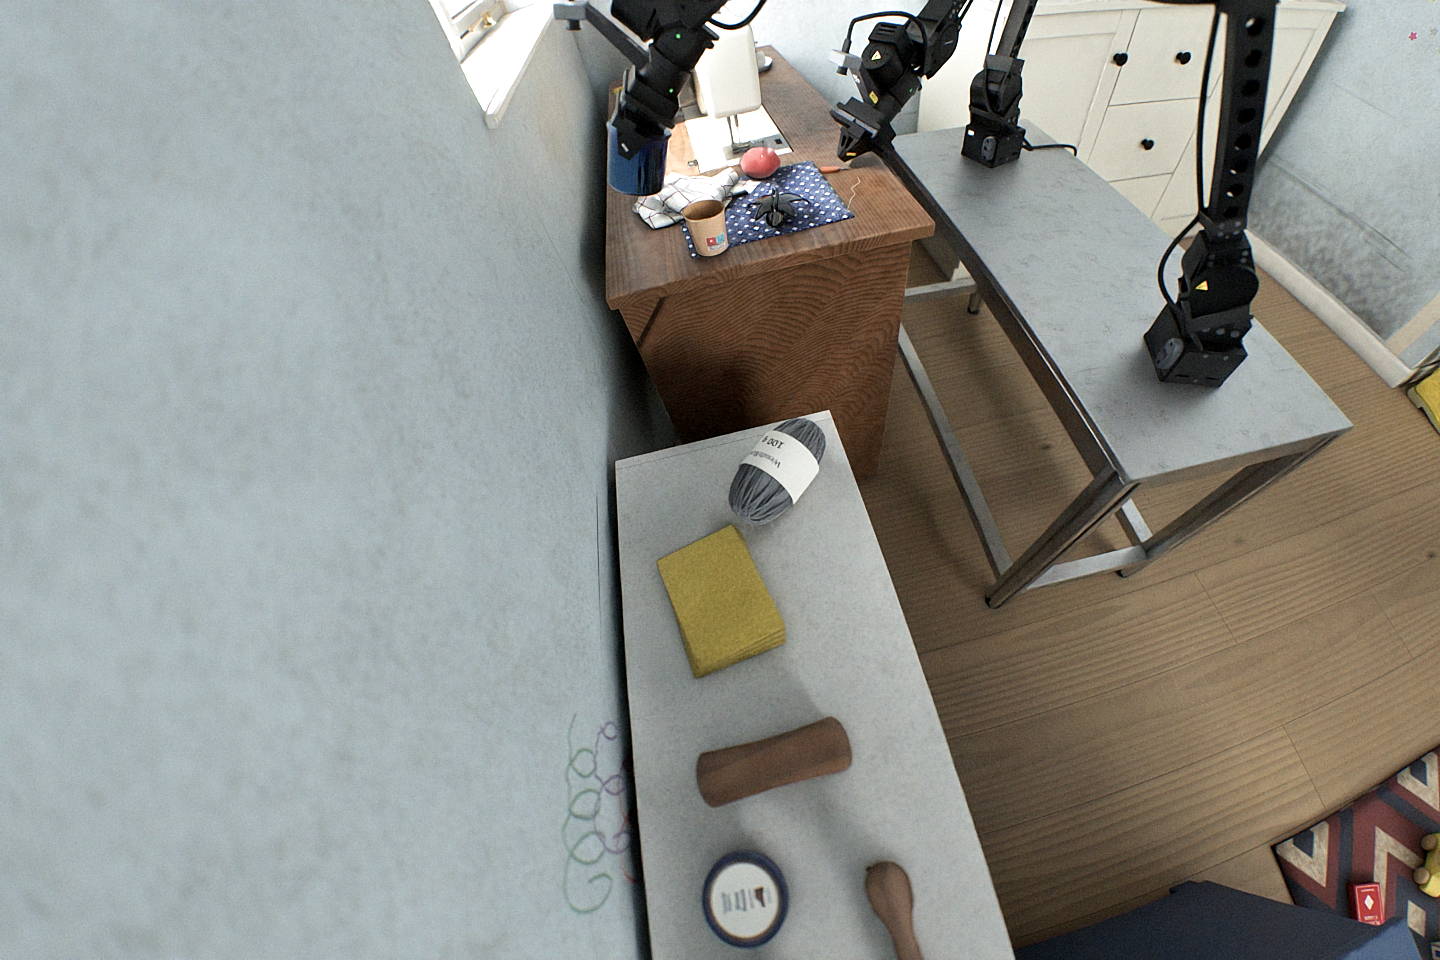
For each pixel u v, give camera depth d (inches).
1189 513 31.72
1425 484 39.25
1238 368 23.34
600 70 50.80
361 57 11.70
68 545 4.38
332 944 5.95
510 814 11.33
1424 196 37.31
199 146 6.80
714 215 26.67
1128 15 38.31
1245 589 38.39
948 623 41.96
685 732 18.85
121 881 3.83
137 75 5.65
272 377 7.90
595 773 16.37
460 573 12.30
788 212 26.39
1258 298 56.71
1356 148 42.81
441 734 9.95
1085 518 25.29
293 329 8.54
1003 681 38.54
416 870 8.04
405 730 9.00
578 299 29.25
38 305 4.35
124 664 4.68
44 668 3.83
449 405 13.58
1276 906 20.27
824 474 24.47
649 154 22.55
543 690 14.76
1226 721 33.30
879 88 26.95
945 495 48.79
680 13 17.39
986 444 51.25
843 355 34.48
